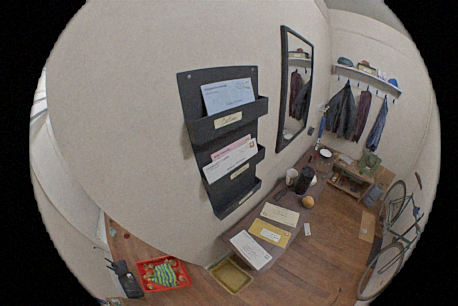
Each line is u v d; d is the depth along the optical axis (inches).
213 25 8.99
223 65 12.01
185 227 17.61
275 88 19.85
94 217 40.13
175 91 9.97
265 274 33.31
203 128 11.46
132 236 43.23
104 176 7.34
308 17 18.93
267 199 32.39
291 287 25.53
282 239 22.58
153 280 24.88
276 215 28.02
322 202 58.11
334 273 23.63
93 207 43.40
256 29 12.28
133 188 9.94
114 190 8.35
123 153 8.42
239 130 17.61
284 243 21.68
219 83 12.46
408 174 21.36
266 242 22.64
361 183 57.11
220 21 9.14
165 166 11.99
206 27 8.72
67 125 3.50
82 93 4.01
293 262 35.56
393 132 31.63
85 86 4.03
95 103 5.29
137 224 11.10
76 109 3.96
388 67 20.80
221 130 13.03
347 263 24.52
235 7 8.98
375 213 38.13
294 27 16.94
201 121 11.02
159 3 4.61
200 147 14.21
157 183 11.89
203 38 9.19
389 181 37.03
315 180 33.64
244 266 37.48
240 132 17.91
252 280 29.09
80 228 17.46
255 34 12.59
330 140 70.15
